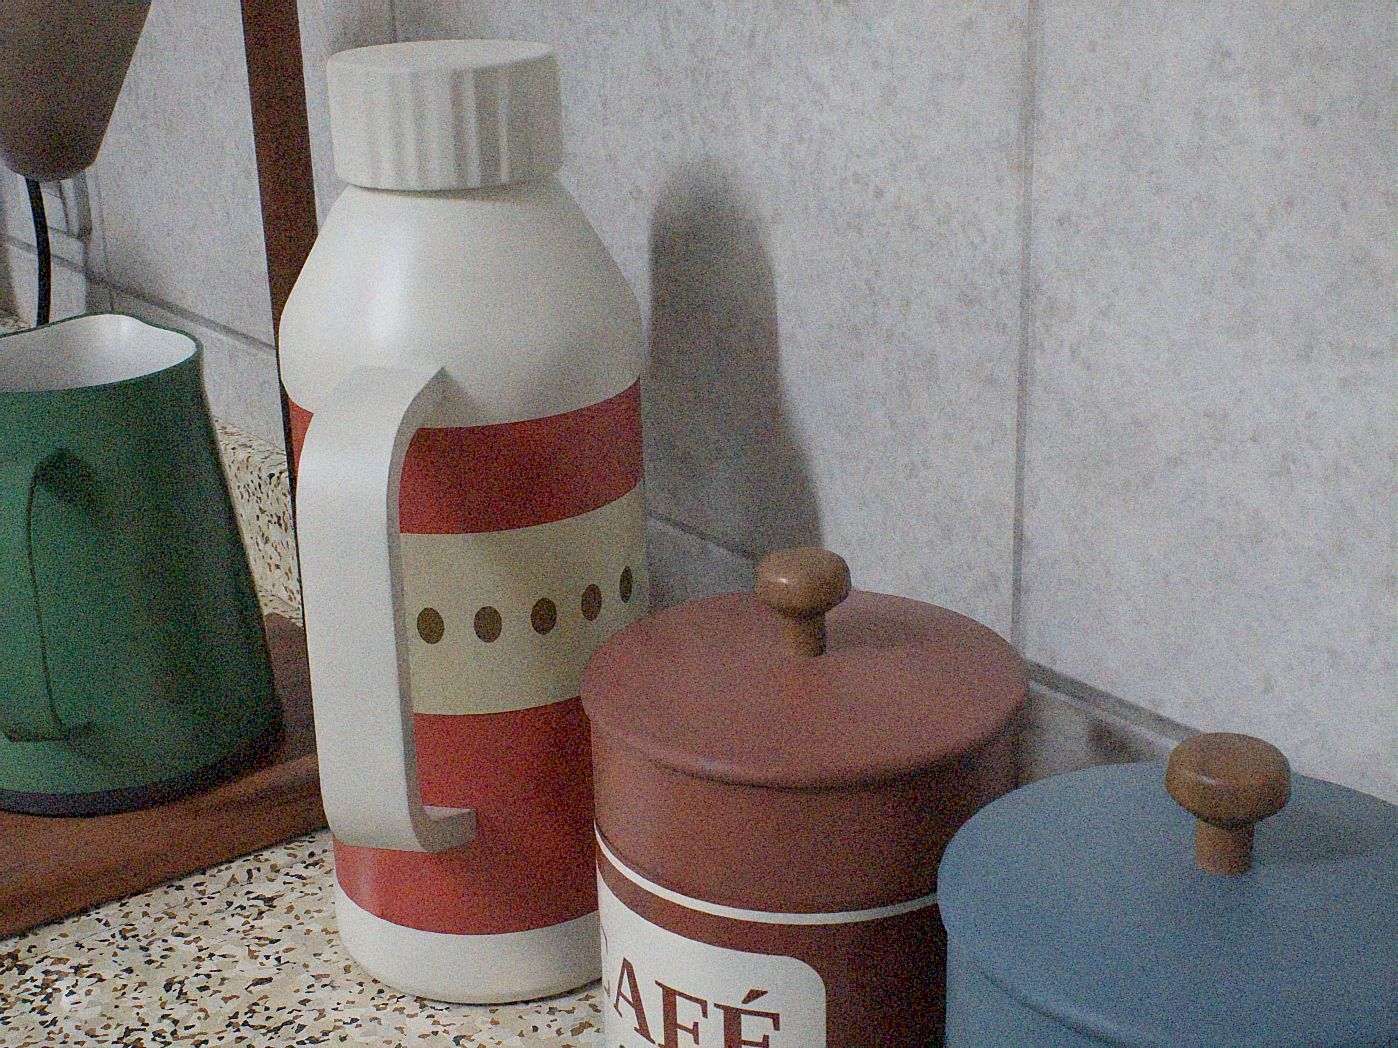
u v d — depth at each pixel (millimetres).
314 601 470
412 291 493
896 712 420
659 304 607
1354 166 403
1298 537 435
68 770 627
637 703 431
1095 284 465
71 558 612
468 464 501
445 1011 554
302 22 749
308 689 720
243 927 599
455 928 546
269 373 844
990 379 500
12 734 587
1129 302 458
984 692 431
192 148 854
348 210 508
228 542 650
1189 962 327
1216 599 458
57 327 680
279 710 685
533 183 511
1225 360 440
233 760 653
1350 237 408
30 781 629
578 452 512
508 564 511
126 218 932
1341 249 410
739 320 577
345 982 569
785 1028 425
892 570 548
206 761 645
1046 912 344
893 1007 426
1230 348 438
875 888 415
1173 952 329
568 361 502
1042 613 505
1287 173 416
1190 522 459
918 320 516
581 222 521
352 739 480
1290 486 434
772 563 438
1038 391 488
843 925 416
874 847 412
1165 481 462
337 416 469
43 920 601
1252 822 343
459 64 487
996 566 514
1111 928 337
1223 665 461
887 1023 427
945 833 419
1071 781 392
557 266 505
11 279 1083
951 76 487
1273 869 352
